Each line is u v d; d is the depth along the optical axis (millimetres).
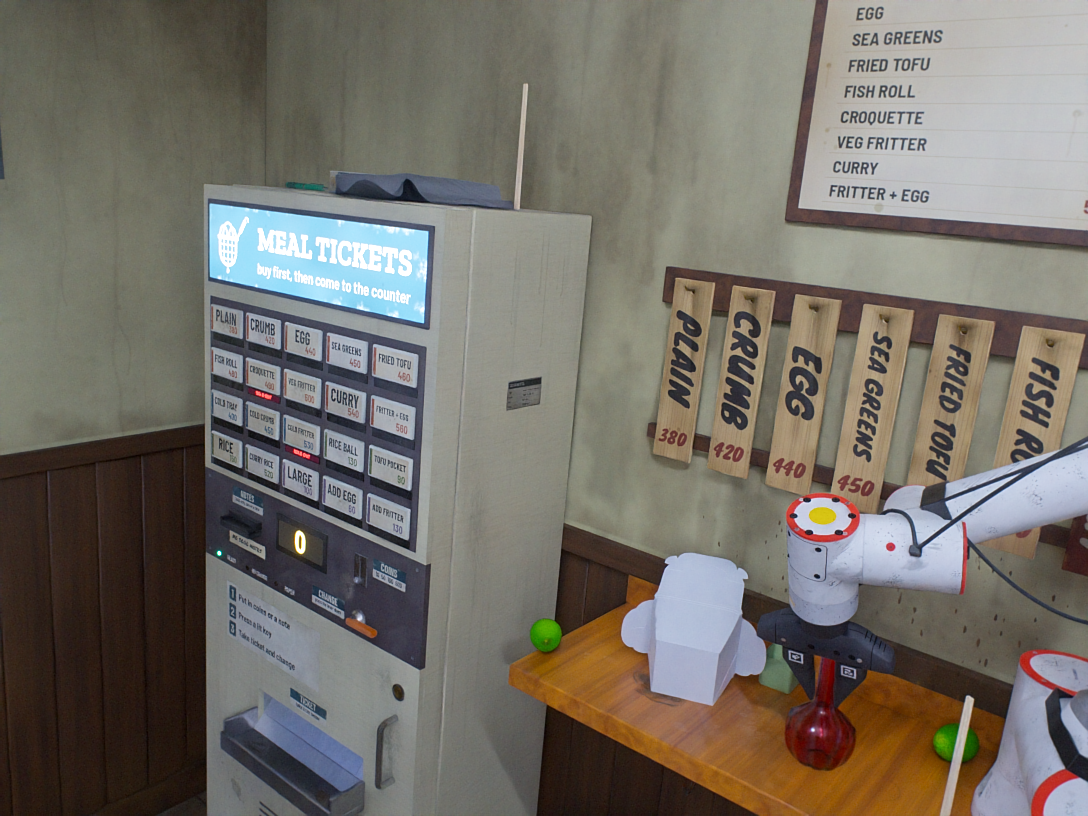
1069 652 1199
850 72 1266
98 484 2017
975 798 1121
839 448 1331
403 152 1870
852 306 1304
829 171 1302
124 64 1871
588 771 1768
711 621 1336
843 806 1118
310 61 2019
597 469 1658
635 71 1499
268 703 1812
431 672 1488
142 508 2114
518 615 1645
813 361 1342
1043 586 1208
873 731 1288
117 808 2214
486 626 1576
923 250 1249
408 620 1465
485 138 1724
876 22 1235
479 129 1731
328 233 1458
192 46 1974
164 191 1993
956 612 1285
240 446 1698
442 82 1776
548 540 1670
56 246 1842
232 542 1776
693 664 1304
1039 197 1139
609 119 1543
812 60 1298
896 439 1306
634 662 1425
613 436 1625
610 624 1546
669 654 1311
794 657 1152
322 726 1661
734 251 1429
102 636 2102
